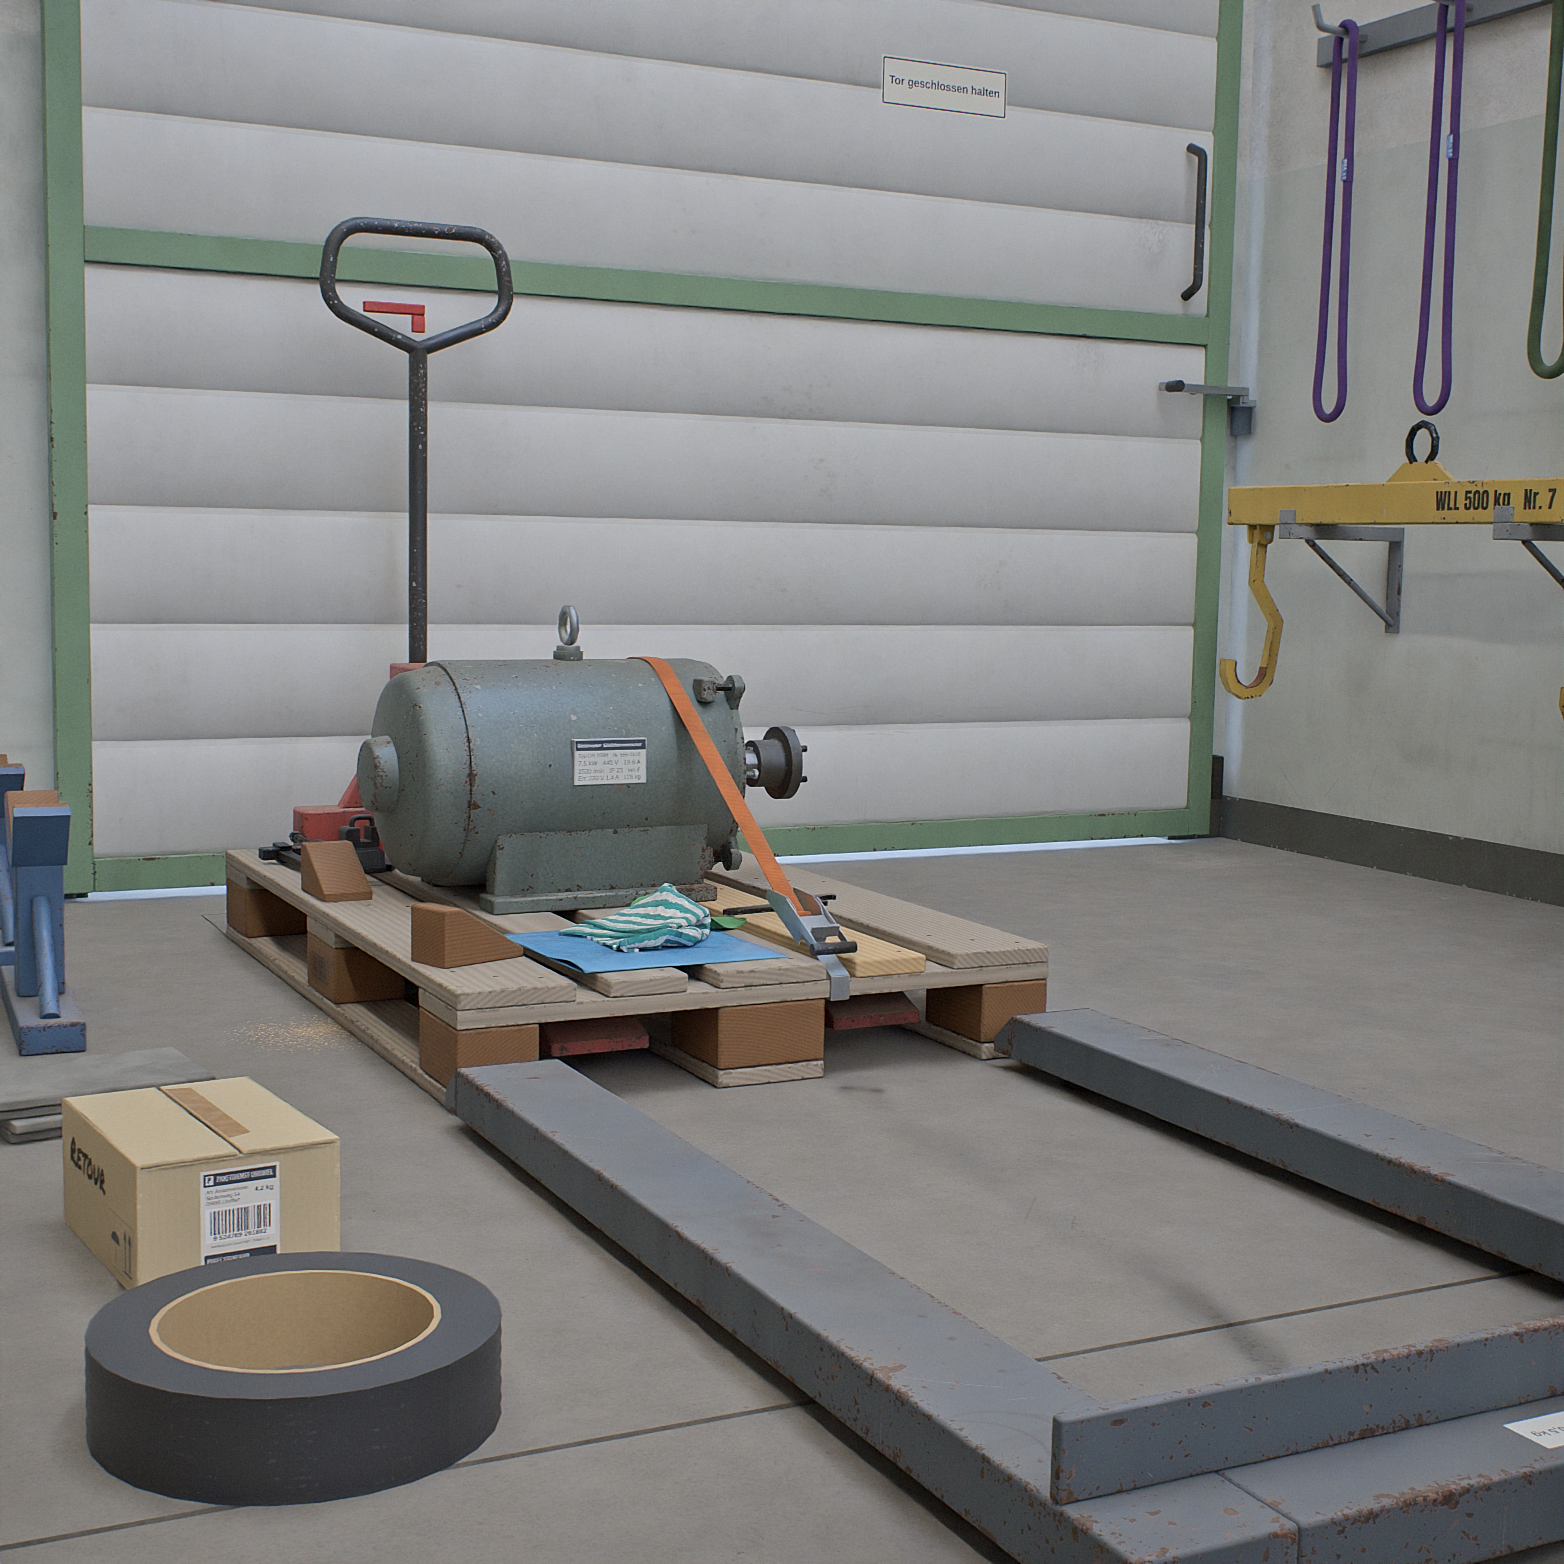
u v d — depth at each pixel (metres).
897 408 4.366
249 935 3.326
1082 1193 2.148
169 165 3.676
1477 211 4.158
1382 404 4.413
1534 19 4.013
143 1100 1.981
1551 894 4.044
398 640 3.948
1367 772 4.489
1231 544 4.865
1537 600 4.052
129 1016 2.864
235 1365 1.637
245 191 3.738
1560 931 3.748
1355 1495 1.293
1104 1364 1.693
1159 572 4.704
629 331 4.087
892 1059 2.703
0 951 3.101
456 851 2.885
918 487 4.408
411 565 3.787
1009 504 4.511
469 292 3.943
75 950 3.316
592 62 3.996
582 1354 1.693
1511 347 4.091
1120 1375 1.671
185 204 3.695
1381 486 4.069
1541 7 3.997
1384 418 4.409
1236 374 4.821
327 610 3.882
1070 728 4.642
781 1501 1.438
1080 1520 1.253
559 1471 1.478
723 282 4.152
